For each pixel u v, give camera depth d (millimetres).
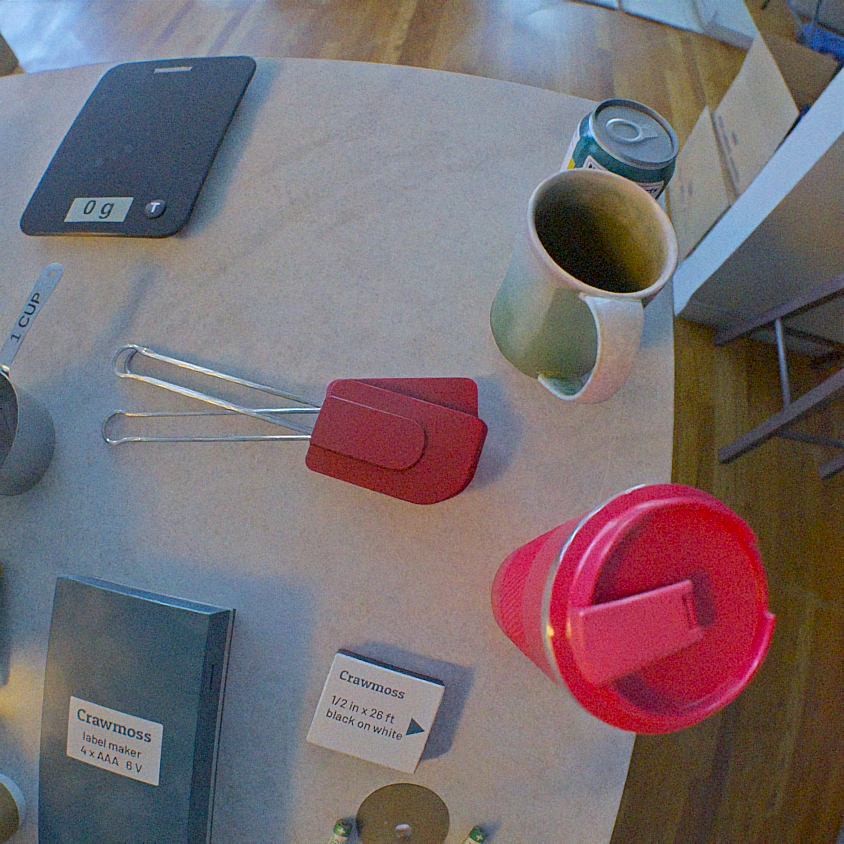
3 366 297
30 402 312
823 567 1190
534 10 1771
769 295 1180
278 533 324
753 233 990
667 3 1831
